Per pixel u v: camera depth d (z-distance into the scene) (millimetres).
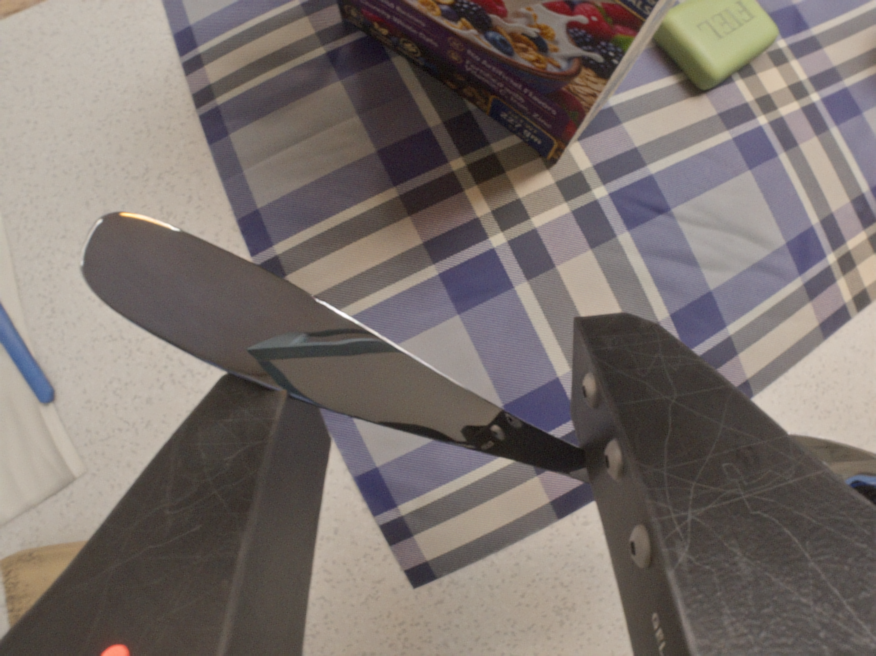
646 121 246
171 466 74
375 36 243
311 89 245
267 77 245
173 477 72
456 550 224
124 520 65
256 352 86
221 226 238
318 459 98
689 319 236
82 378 230
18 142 242
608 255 239
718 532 52
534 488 227
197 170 241
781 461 58
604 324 90
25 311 232
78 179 240
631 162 244
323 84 245
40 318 232
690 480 60
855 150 249
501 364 233
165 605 53
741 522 52
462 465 228
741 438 63
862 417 234
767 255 241
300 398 87
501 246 238
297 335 87
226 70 246
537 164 242
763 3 259
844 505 50
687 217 241
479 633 221
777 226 242
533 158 243
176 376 231
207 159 242
